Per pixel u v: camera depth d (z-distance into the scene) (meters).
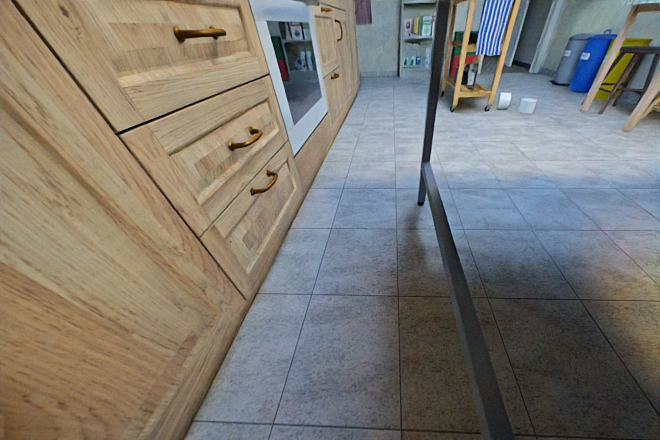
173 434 0.382
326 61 1.293
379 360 0.561
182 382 0.398
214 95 0.479
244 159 0.568
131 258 0.322
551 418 0.472
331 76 1.363
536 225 0.920
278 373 0.545
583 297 0.677
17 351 0.222
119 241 0.309
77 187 0.269
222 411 0.493
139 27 0.328
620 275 0.732
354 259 0.807
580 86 2.570
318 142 1.136
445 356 0.565
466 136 1.659
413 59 3.432
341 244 0.864
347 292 0.707
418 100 2.479
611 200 1.035
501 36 1.665
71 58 0.258
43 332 0.239
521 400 0.496
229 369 0.554
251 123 0.593
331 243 0.869
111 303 0.297
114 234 0.303
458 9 3.182
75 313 0.263
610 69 1.952
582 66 2.496
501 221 0.943
